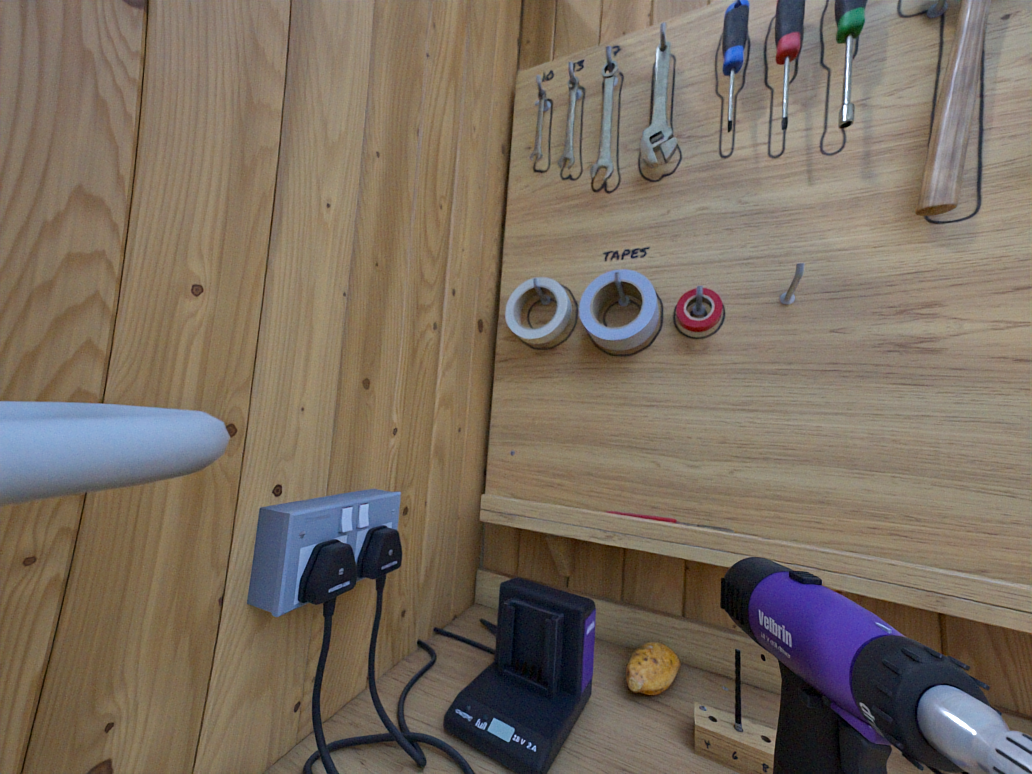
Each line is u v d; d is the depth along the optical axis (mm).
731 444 613
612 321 707
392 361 549
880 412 547
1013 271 515
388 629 559
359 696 503
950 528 512
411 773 404
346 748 429
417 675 539
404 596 588
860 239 576
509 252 805
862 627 251
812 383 580
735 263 636
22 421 113
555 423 730
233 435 362
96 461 120
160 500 316
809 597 283
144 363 304
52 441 113
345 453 479
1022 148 525
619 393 689
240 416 367
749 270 627
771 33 652
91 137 280
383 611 548
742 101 658
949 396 524
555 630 481
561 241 762
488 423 814
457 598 725
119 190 291
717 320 606
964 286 530
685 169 682
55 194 265
